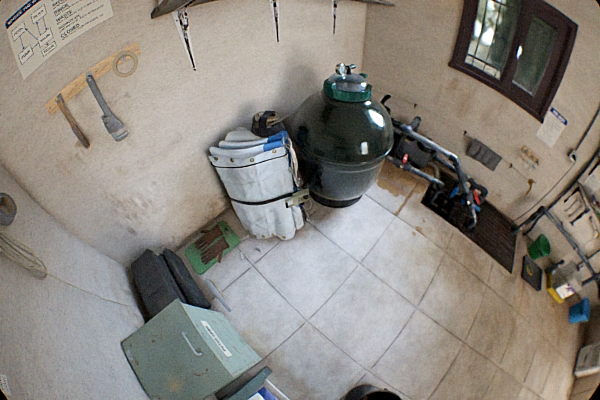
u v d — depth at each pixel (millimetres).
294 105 1411
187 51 663
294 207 1257
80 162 530
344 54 1420
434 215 1375
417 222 1351
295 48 1076
